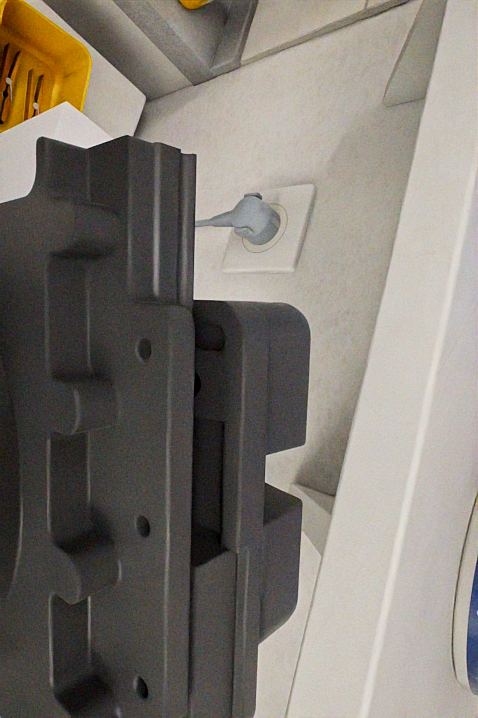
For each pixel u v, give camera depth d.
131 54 0.592
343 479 0.127
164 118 0.638
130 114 0.571
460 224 0.128
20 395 0.060
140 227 0.054
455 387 0.134
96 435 0.059
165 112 0.641
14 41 0.461
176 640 0.054
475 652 0.150
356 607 0.116
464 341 0.136
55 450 0.057
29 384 0.059
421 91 0.383
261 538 0.064
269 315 0.064
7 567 0.063
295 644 0.325
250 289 0.448
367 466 0.124
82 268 0.058
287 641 0.329
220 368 0.061
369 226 0.388
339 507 0.126
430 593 0.135
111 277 0.055
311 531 0.234
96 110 0.537
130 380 0.054
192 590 0.058
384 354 0.131
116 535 0.058
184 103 0.618
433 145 0.140
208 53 0.574
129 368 0.054
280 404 0.066
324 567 0.123
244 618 0.063
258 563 0.064
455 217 0.130
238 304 0.061
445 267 0.127
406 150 0.388
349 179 0.415
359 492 0.124
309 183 0.442
